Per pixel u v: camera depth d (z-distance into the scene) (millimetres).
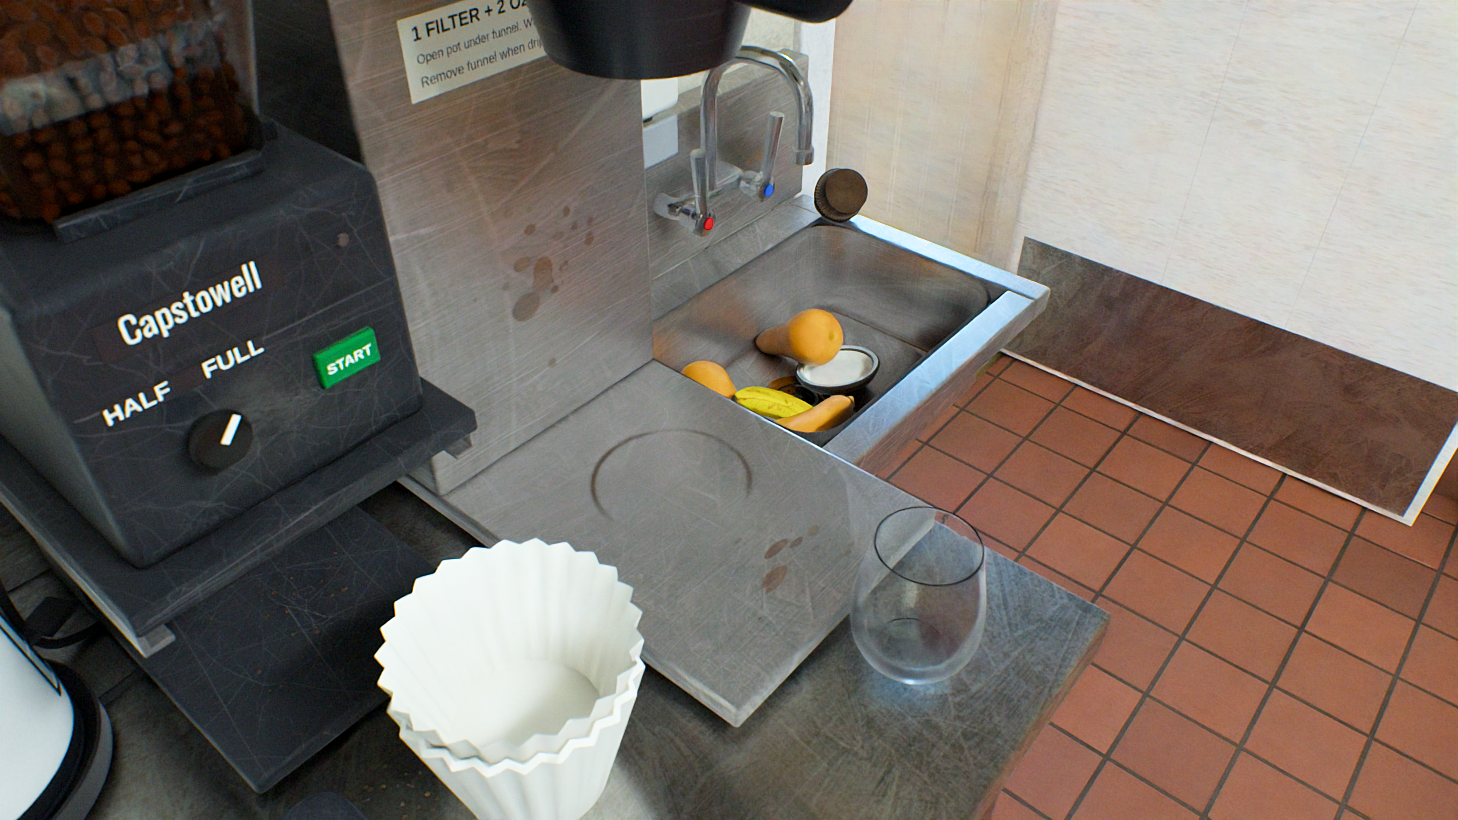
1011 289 1178
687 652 691
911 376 1049
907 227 2760
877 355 1289
